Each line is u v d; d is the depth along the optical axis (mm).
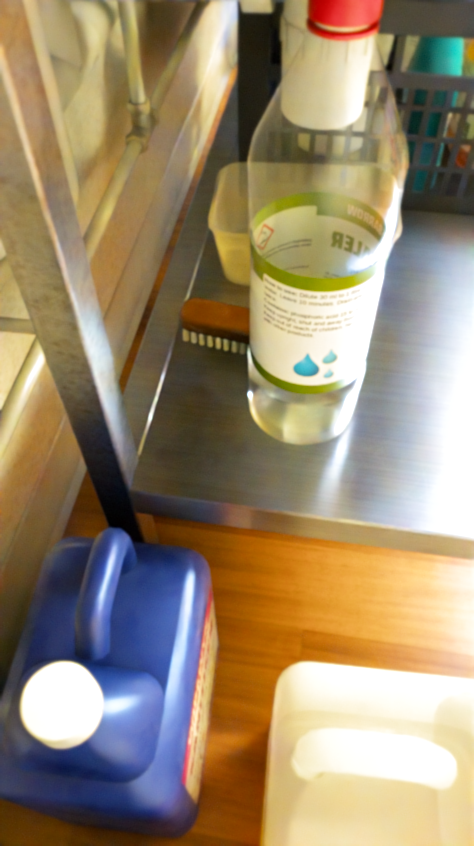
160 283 1003
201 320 537
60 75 493
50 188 281
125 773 389
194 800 512
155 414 516
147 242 961
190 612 465
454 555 470
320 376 425
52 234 291
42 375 652
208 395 526
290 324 392
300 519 465
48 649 445
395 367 541
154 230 991
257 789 579
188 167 1165
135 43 600
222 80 1379
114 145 776
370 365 543
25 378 464
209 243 648
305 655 652
